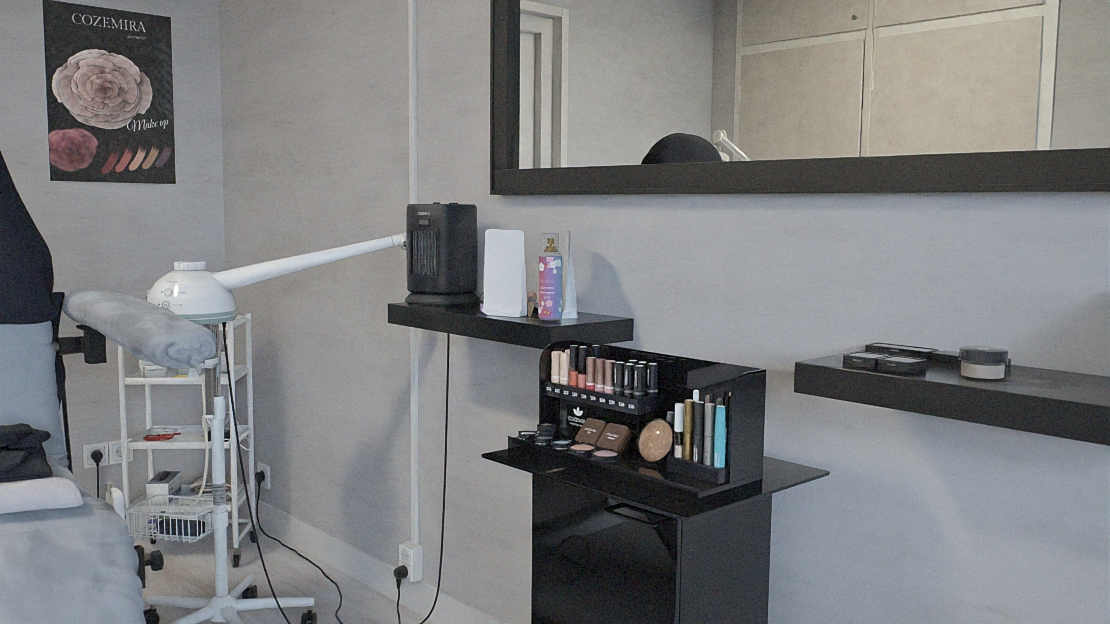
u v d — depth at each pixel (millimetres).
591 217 2215
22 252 2008
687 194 2004
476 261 2416
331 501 3193
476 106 2500
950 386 1357
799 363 1537
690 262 2009
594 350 1868
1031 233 1504
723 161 1882
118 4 3352
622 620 1674
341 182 3019
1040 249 1495
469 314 2179
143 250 3479
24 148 3192
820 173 1724
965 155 1531
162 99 3475
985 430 1576
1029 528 1534
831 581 1807
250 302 3547
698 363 1721
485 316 2142
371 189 2894
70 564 1592
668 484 1567
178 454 3627
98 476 3412
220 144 3637
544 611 1827
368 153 2894
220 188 3652
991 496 1576
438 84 2615
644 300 2110
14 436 1737
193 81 3550
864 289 1720
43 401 2056
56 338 2135
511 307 2143
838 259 1755
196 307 2363
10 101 3153
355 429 3050
